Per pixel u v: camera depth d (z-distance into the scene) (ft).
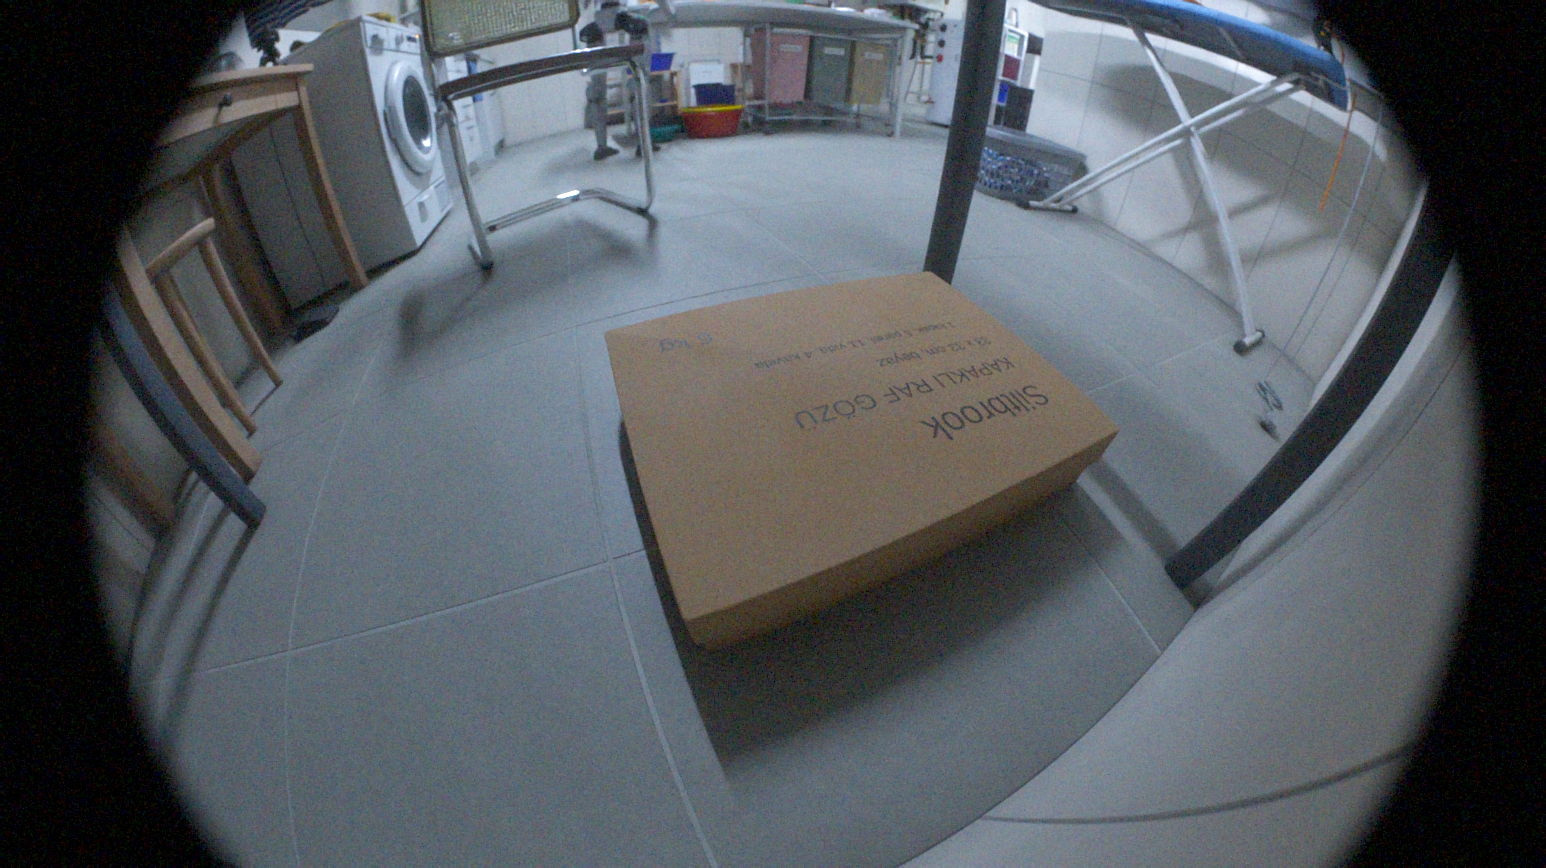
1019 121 6.289
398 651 0.994
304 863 0.396
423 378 1.917
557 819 0.771
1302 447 0.685
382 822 0.622
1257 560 0.911
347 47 1.480
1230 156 2.532
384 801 0.669
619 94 10.032
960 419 1.271
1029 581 1.262
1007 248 3.231
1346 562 0.355
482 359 2.004
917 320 1.647
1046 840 0.481
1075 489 1.515
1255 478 0.874
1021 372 1.455
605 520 1.388
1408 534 0.192
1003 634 1.148
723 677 1.073
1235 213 2.822
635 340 1.509
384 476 1.459
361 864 0.499
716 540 0.985
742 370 1.395
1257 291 2.935
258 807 0.431
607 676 1.051
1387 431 0.413
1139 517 1.420
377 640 1.001
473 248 3.035
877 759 0.929
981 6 1.052
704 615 0.866
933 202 3.997
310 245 2.566
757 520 1.024
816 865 0.747
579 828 0.765
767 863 0.749
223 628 0.808
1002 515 1.323
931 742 0.952
